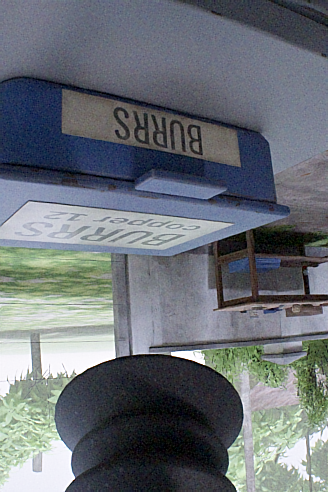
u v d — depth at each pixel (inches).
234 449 714.69
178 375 2.22
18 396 737.40
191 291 181.99
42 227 6.01
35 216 5.52
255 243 202.54
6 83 4.65
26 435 847.64
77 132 4.81
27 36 4.12
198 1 3.95
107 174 4.93
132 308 168.14
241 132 6.16
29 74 4.74
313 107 5.81
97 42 4.32
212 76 5.03
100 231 6.40
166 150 5.38
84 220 5.82
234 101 5.61
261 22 4.31
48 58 4.50
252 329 192.53
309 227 181.92
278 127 6.36
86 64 4.66
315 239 203.40
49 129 4.67
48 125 4.67
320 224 178.11
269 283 202.19
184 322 177.57
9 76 4.74
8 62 4.49
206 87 5.26
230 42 4.43
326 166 117.04
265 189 6.15
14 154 4.45
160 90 5.27
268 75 5.05
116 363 2.23
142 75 4.94
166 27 4.16
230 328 187.25
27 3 3.68
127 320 166.79
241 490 972.47
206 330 181.56
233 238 192.87
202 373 2.26
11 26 3.95
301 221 171.77
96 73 4.84
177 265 181.40
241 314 191.36
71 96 4.86
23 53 4.37
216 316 185.18
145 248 7.66
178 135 5.53
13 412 737.13
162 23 4.10
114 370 2.22
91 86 5.09
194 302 181.60
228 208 5.75
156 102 5.54
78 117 4.86
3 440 818.47
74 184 4.67
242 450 731.53
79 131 4.83
